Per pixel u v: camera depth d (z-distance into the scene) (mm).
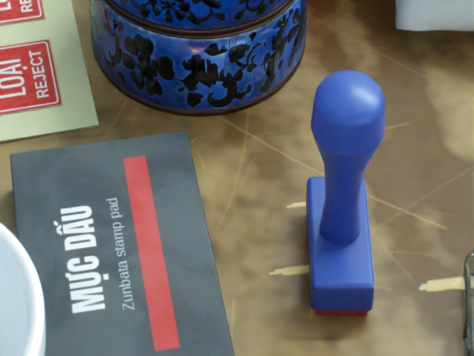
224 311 509
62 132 594
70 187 550
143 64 594
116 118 601
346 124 494
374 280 541
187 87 594
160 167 559
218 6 572
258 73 599
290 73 618
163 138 570
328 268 523
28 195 547
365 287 518
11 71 617
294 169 582
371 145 501
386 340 521
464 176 581
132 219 539
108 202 545
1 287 470
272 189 574
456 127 601
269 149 590
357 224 531
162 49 586
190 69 588
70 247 529
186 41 581
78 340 499
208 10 573
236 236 555
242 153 588
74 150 564
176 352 496
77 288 515
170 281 518
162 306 510
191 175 556
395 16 652
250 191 573
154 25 580
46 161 560
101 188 550
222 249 551
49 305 509
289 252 550
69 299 511
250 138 594
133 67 598
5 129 593
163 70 591
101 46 613
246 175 579
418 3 627
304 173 580
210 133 596
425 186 576
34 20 643
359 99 496
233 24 579
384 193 573
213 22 576
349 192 518
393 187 576
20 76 615
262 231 558
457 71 626
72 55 627
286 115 604
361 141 498
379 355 516
